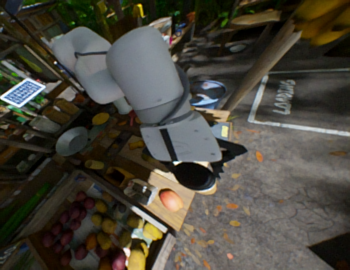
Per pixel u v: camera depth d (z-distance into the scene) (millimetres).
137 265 383
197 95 805
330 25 159
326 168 802
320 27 172
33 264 523
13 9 1173
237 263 707
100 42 238
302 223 707
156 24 2262
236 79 1552
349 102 970
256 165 949
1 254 443
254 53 1718
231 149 153
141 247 445
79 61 219
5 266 506
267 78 1389
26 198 626
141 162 594
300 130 979
